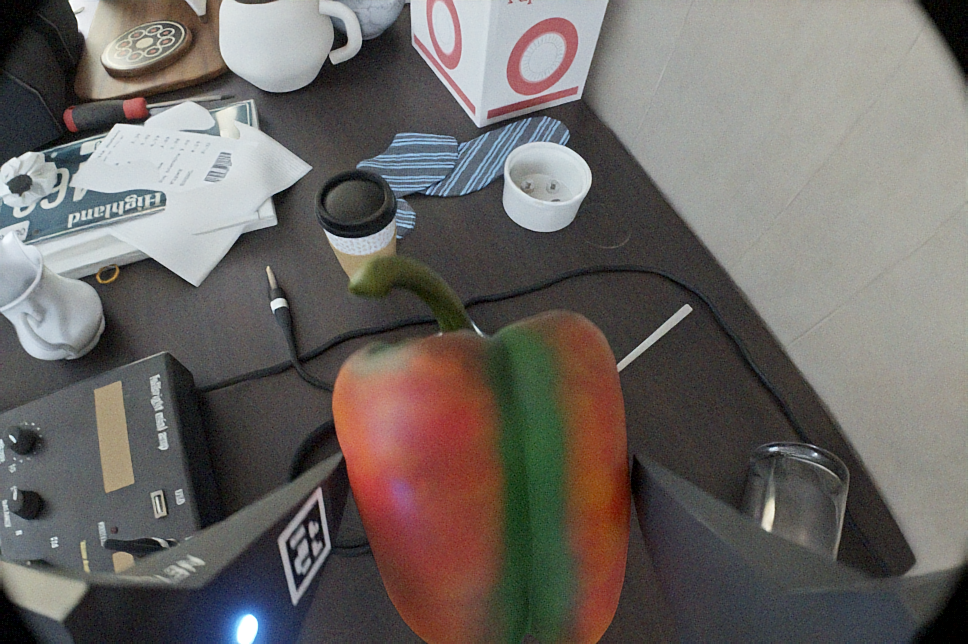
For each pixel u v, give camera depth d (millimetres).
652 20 481
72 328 362
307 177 511
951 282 301
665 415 411
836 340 414
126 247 432
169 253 433
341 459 116
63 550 274
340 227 350
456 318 122
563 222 492
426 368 97
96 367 390
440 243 482
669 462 391
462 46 520
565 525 98
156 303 425
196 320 420
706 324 460
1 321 401
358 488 103
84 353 392
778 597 64
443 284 117
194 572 69
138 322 414
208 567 70
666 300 470
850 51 312
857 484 391
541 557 100
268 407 388
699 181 508
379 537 102
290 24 494
